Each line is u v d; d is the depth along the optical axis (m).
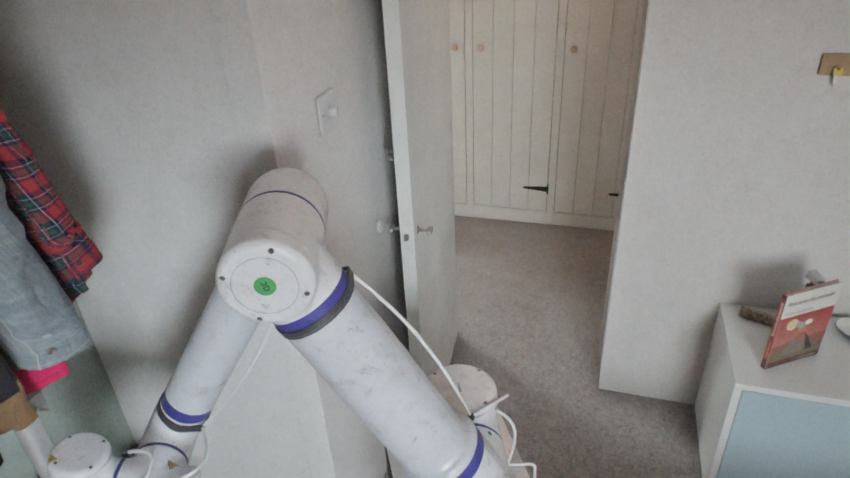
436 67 1.837
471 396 1.224
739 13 1.583
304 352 0.888
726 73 1.663
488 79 3.168
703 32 1.630
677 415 2.214
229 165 1.219
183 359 1.105
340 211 1.478
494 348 2.589
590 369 2.446
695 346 2.126
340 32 1.371
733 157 1.768
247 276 0.785
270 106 1.124
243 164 1.207
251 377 1.543
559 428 2.193
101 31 1.151
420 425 0.971
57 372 1.101
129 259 1.458
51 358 0.988
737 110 1.702
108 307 1.580
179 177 1.277
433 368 2.124
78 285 1.063
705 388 2.086
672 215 1.913
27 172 0.895
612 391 2.335
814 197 1.755
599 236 3.339
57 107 1.283
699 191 1.849
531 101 3.157
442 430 1.000
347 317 0.870
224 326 1.039
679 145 1.798
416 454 0.993
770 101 1.665
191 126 1.199
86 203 1.406
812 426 1.685
